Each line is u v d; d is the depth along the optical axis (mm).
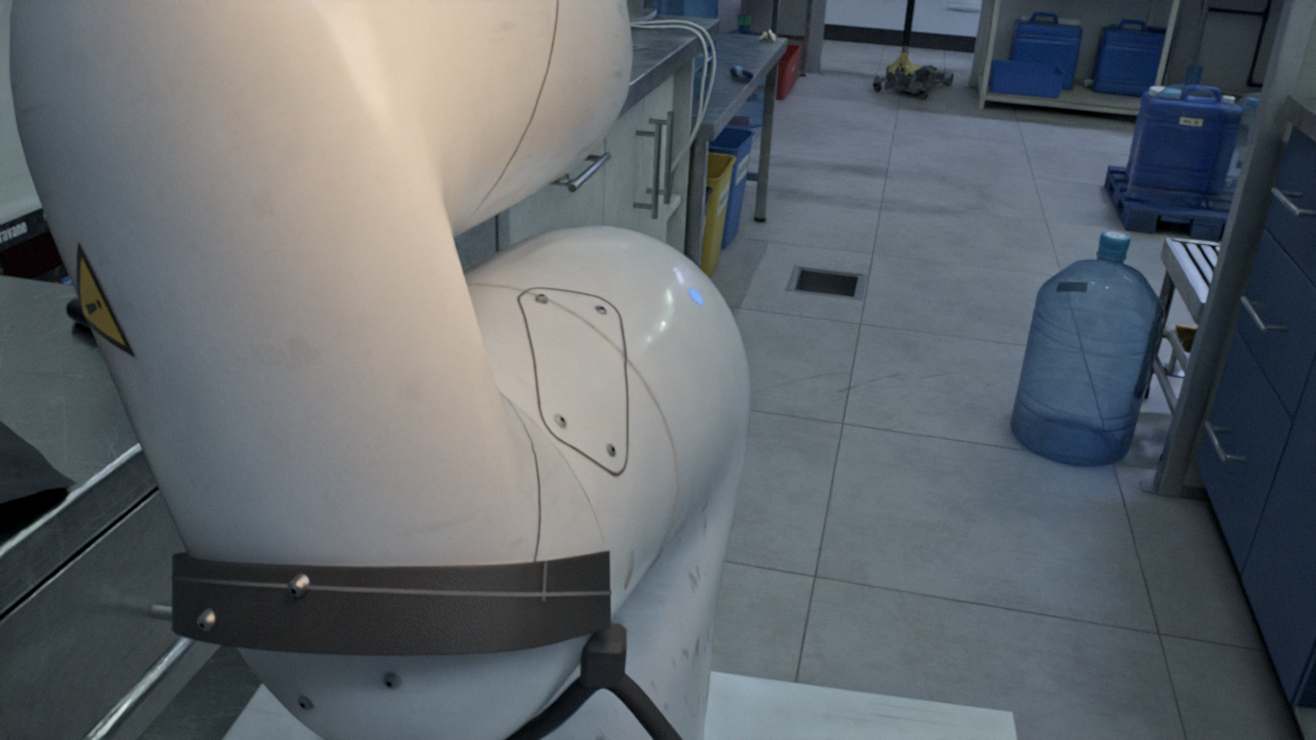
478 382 201
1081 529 2143
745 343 2874
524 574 209
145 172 188
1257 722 1668
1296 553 1618
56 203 206
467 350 198
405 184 187
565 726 318
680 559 323
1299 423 1679
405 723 224
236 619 214
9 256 1131
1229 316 2083
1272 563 1706
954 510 2187
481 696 220
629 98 1658
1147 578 2002
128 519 647
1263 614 1711
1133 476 2337
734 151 3349
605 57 260
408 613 203
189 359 202
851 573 1983
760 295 3182
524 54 223
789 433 2445
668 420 271
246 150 182
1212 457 2083
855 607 1894
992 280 3381
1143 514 2201
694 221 2555
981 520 2158
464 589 204
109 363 222
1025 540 2101
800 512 2158
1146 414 2604
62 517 585
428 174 190
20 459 611
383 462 200
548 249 297
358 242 186
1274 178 1962
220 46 177
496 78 215
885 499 2214
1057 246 3710
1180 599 1948
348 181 183
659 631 322
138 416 222
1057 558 2050
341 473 202
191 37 177
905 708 588
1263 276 1934
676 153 2439
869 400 2608
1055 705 1690
